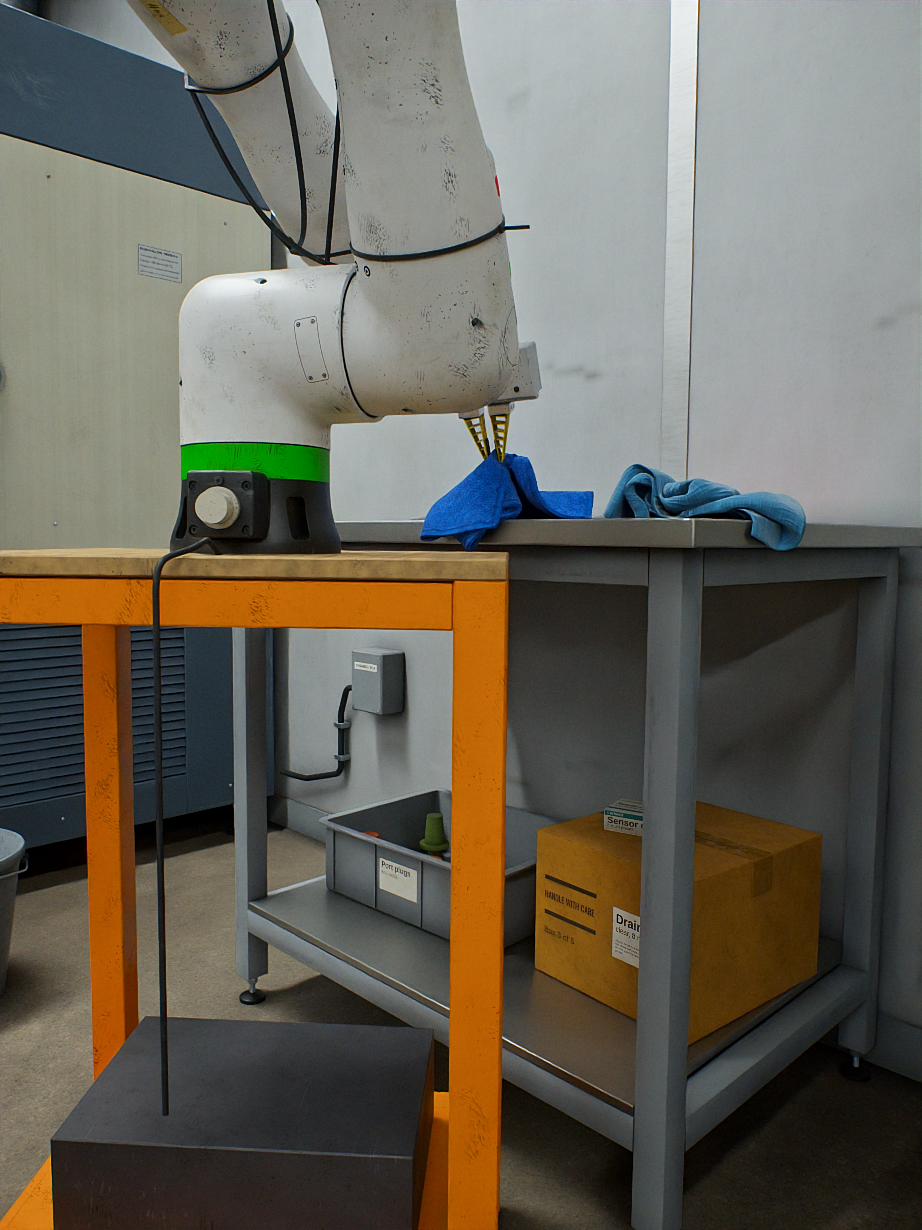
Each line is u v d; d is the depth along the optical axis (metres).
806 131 1.389
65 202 1.965
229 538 0.784
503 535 1.031
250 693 1.498
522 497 1.117
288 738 2.461
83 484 2.030
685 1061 0.968
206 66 0.762
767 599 1.471
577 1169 1.142
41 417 1.959
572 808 1.777
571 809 1.779
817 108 1.375
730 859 1.160
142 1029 0.989
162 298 2.130
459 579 0.683
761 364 1.459
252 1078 0.902
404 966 1.294
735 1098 1.052
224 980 1.622
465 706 0.690
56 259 1.959
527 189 1.784
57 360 1.974
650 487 1.047
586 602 1.730
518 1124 1.230
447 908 1.372
